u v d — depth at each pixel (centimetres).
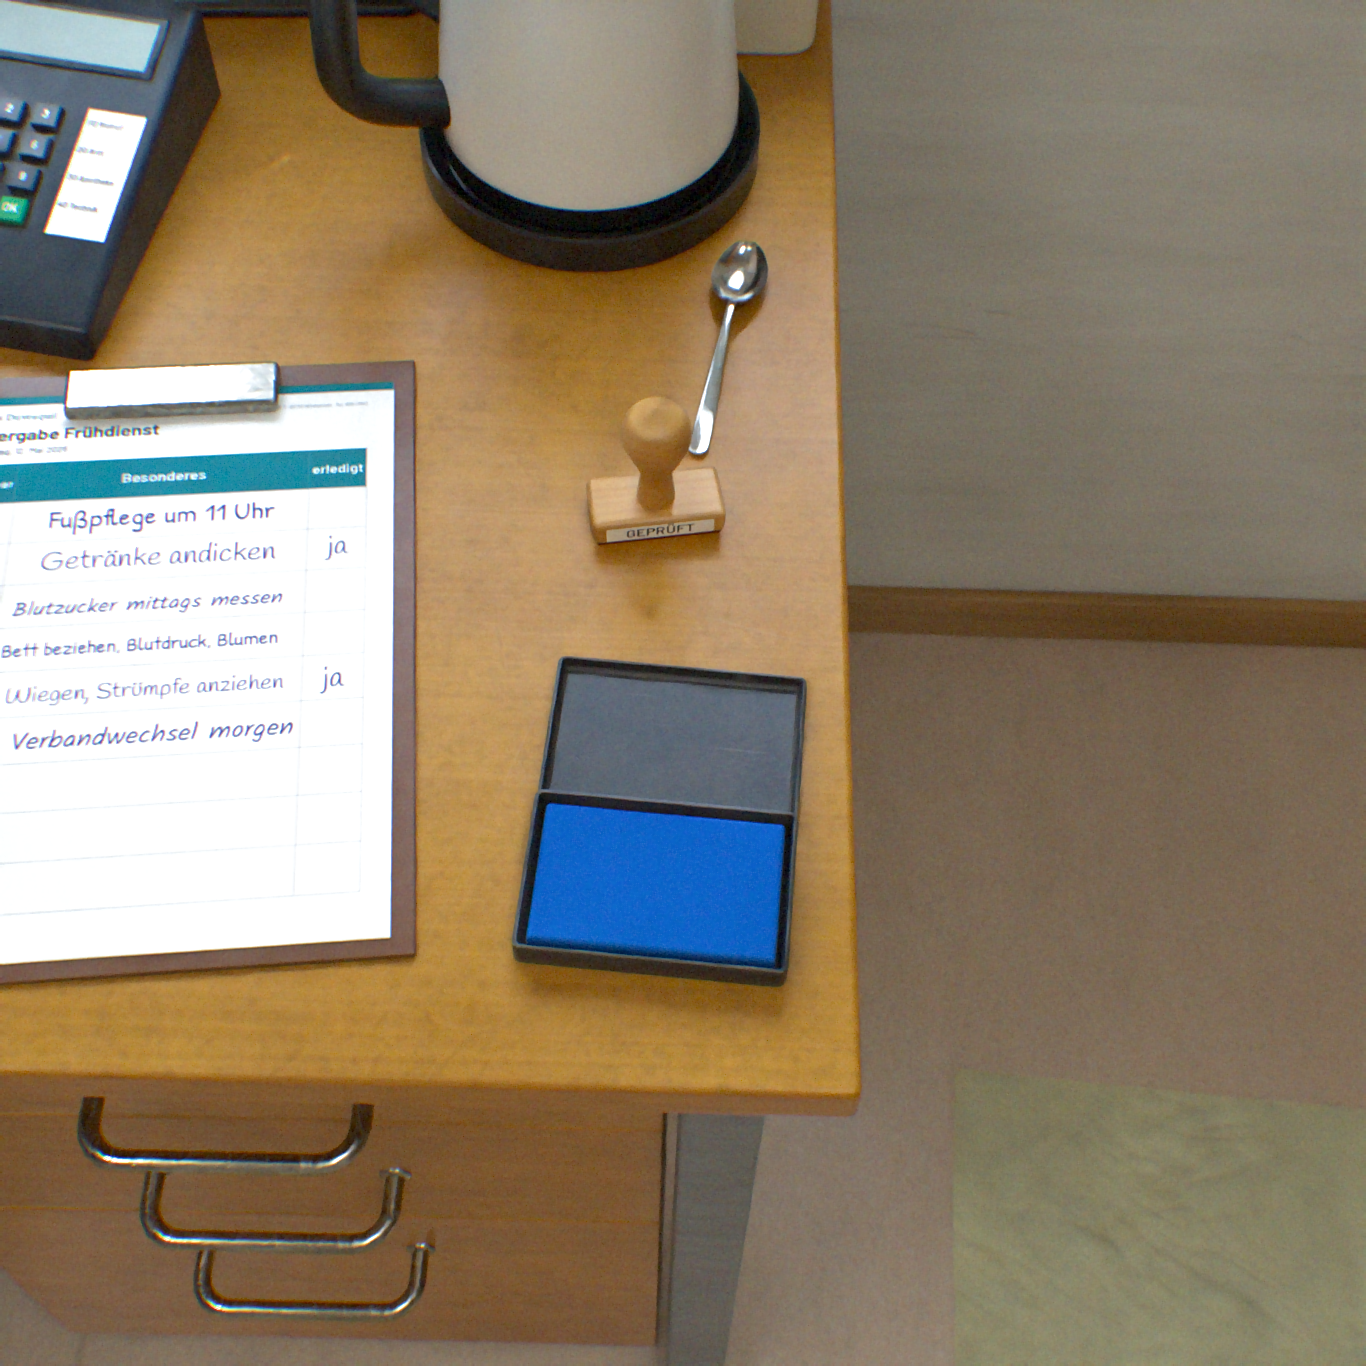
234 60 103.5
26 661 81.2
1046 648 172.5
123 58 95.2
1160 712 168.9
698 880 74.9
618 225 94.1
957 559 165.2
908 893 158.4
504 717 80.6
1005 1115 147.8
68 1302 124.3
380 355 91.9
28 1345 137.0
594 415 90.0
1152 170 127.2
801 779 79.2
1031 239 132.8
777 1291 140.1
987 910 157.7
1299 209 129.9
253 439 88.2
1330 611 168.2
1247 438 150.5
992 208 130.4
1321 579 166.4
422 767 79.1
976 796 163.7
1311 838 162.2
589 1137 94.3
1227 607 168.2
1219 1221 143.6
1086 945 156.1
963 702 169.0
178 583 83.6
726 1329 118.8
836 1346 138.0
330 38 87.7
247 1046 72.2
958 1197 144.1
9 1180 102.2
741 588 84.6
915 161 127.0
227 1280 118.9
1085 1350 138.2
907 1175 145.1
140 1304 124.4
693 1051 72.4
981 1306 139.7
